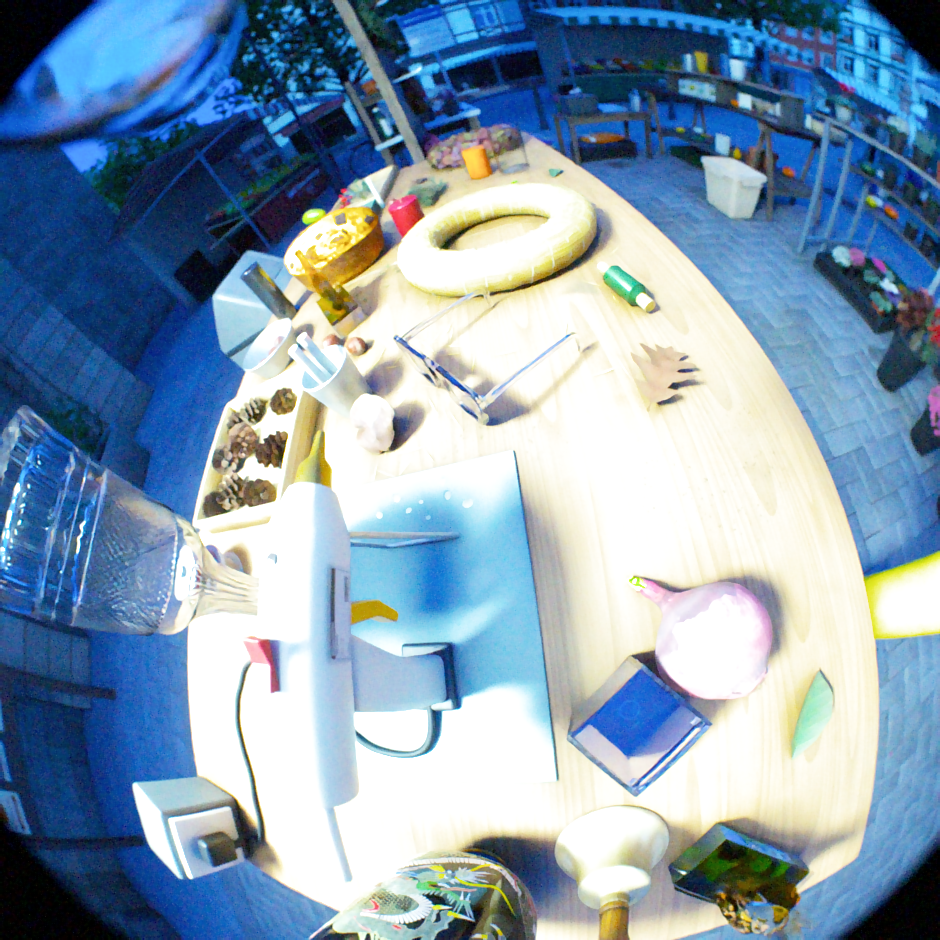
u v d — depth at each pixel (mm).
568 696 186
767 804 91
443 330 379
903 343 554
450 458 296
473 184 621
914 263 813
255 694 242
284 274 1030
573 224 335
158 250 3551
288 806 177
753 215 1454
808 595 155
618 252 363
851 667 113
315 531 127
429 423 321
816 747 97
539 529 245
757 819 87
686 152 1936
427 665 188
